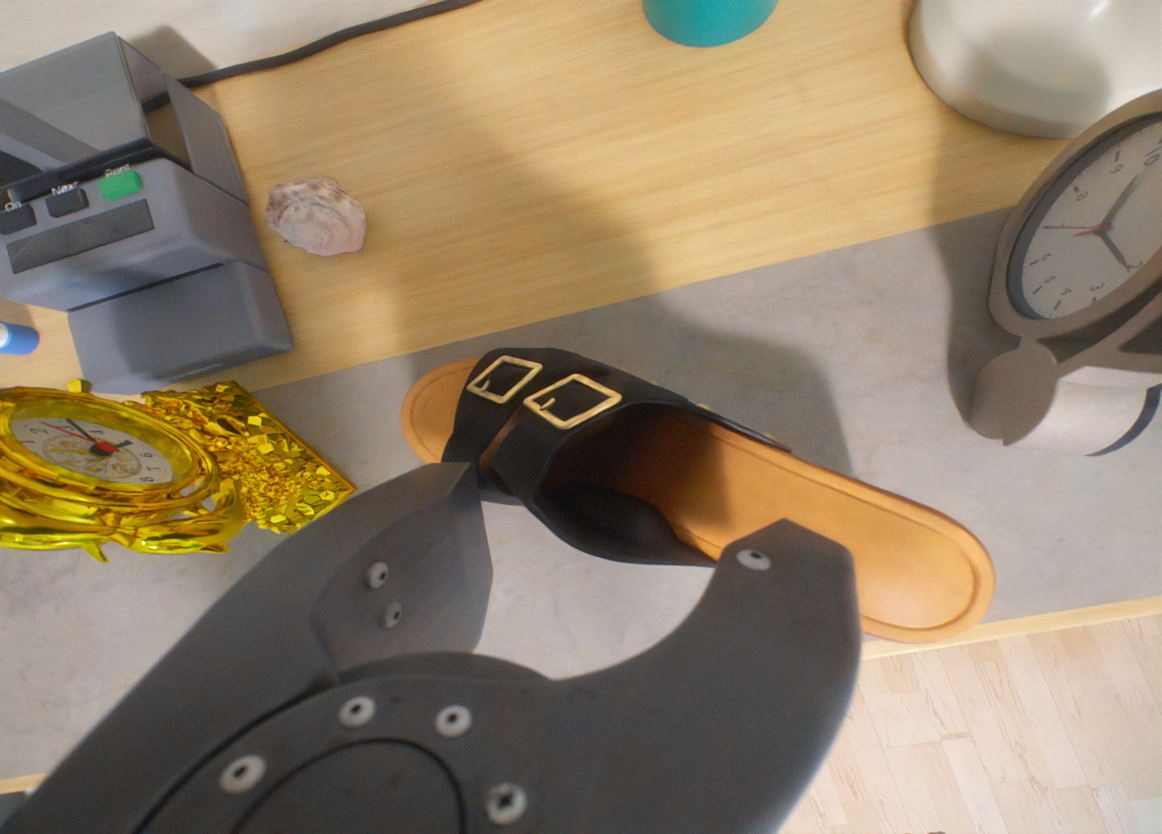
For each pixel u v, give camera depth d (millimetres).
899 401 242
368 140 288
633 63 271
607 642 252
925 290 244
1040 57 222
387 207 284
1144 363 154
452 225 278
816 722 61
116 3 272
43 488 158
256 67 296
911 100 251
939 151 248
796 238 254
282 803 53
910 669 1053
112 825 51
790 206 256
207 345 259
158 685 65
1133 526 226
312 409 281
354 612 91
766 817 52
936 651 1049
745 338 253
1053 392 188
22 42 282
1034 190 221
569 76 275
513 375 187
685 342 257
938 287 243
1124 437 190
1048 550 230
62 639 291
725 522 177
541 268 270
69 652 290
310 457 270
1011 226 232
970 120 247
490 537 263
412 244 281
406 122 286
